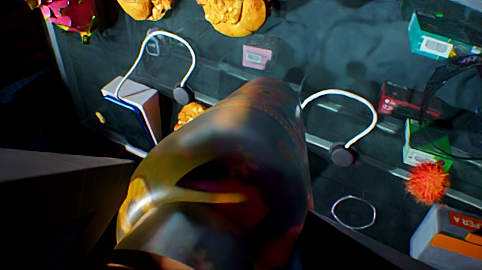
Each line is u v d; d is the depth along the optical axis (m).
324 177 1.770
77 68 2.125
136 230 0.074
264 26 0.850
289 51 0.864
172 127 2.019
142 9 0.402
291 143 0.121
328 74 0.856
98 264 0.054
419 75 0.752
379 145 1.495
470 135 0.719
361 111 0.881
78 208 0.052
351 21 0.748
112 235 3.664
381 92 0.790
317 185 1.831
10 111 2.030
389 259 0.051
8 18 1.565
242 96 0.160
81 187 0.052
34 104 2.139
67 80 0.630
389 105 0.746
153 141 0.574
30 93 2.223
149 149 0.591
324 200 1.882
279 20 0.823
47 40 1.446
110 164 0.063
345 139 1.557
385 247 0.060
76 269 0.056
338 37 0.785
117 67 1.943
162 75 1.821
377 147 1.506
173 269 0.054
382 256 0.052
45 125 2.211
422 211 1.619
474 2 0.272
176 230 0.070
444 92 0.748
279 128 0.125
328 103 0.901
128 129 0.560
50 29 0.555
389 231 1.811
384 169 0.705
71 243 0.053
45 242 0.051
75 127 2.629
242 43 0.910
